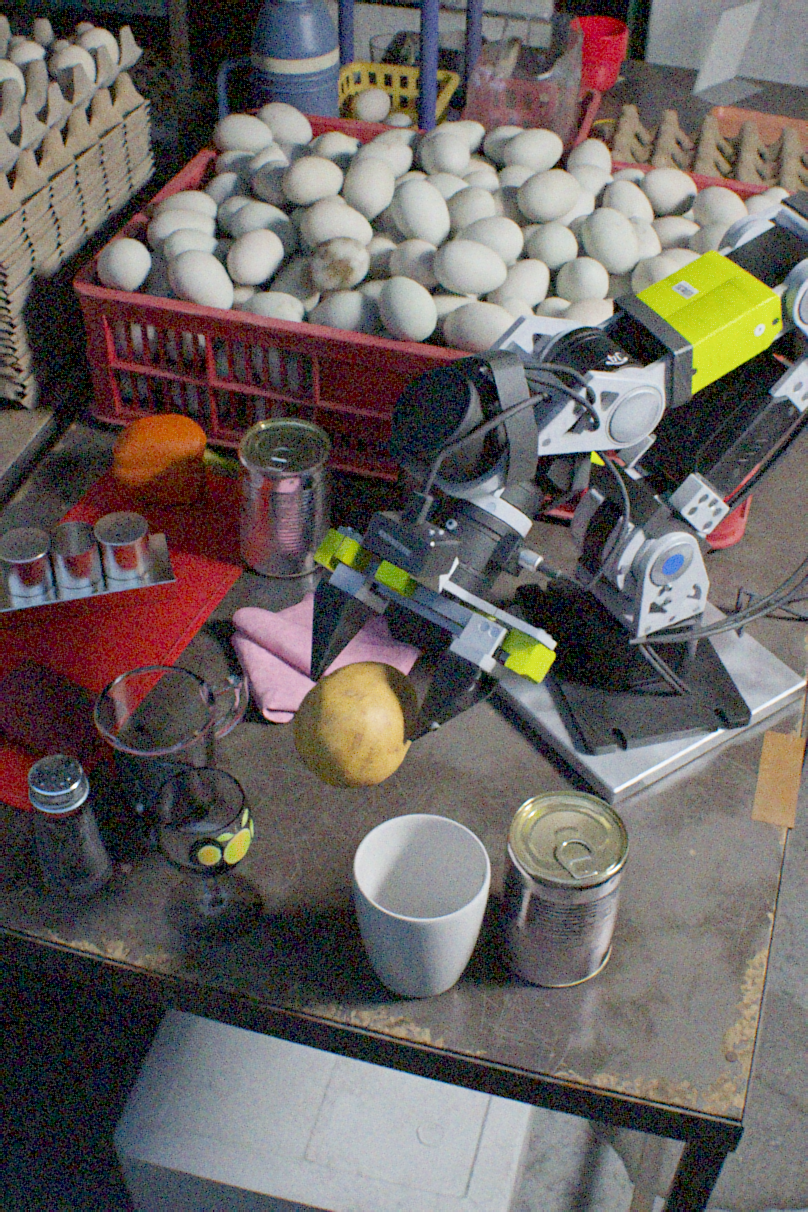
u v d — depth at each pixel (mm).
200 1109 1458
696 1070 878
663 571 1006
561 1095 882
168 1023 1531
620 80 2005
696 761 1068
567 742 1058
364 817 1025
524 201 1297
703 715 1067
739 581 1217
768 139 1865
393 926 848
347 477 1313
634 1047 890
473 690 891
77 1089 1827
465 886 917
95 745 1059
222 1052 1509
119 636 1153
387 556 840
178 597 1188
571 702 1075
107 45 1360
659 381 901
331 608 925
